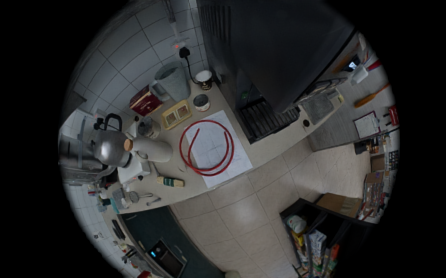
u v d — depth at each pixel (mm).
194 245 943
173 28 173
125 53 142
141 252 227
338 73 60
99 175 155
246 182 1214
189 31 228
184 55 296
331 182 1138
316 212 714
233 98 329
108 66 118
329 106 447
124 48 119
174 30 184
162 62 308
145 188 365
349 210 345
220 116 443
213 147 412
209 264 737
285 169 1239
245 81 238
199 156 403
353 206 328
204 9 104
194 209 1126
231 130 427
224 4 62
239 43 127
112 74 164
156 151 296
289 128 429
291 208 1025
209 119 440
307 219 801
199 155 404
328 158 1247
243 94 282
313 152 1282
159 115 452
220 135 423
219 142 416
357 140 457
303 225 685
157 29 146
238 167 393
